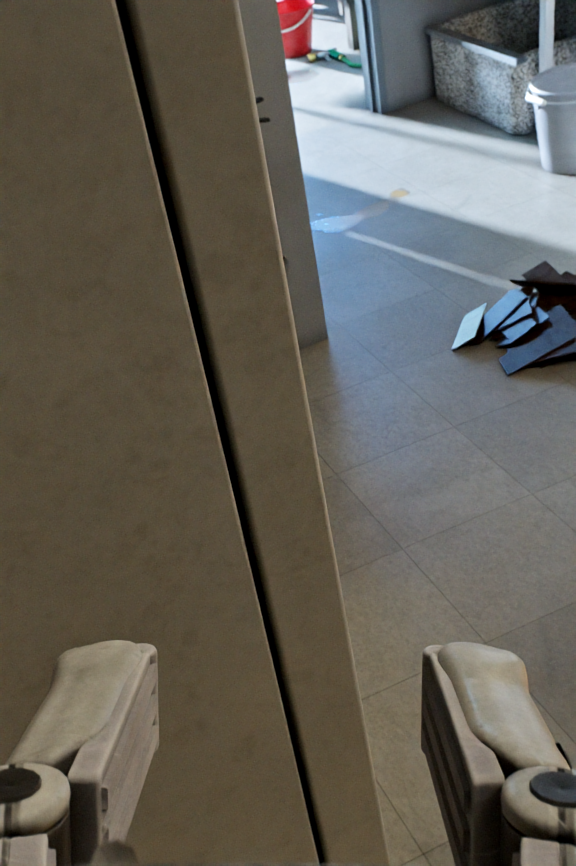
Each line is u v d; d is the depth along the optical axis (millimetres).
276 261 199
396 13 4129
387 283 3151
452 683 141
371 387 2715
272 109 2582
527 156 3718
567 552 2121
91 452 200
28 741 127
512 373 2662
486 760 122
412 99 4318
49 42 165
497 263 3137
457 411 2569
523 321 2733
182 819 256
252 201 192
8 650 213
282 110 2593
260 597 243
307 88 4698
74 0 164
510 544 2165
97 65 169
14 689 219
